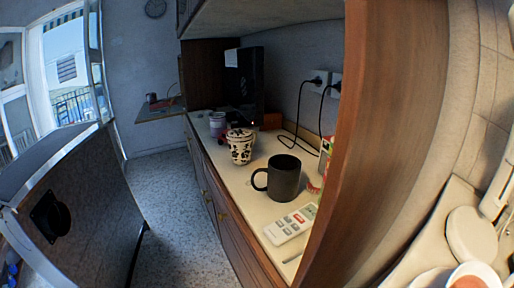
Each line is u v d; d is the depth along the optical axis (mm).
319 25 544
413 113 171
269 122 855
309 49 629
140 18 1460
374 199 209
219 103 1272
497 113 130
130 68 1665
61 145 498
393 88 125
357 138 125
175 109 1361
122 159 1877
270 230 363
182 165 1954
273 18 550
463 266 61
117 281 628
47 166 357
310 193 485
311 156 660
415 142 219
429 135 270
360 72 101
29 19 600
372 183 179
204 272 916
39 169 337
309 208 414
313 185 514
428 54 146
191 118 1075
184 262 965
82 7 1426
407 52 118
